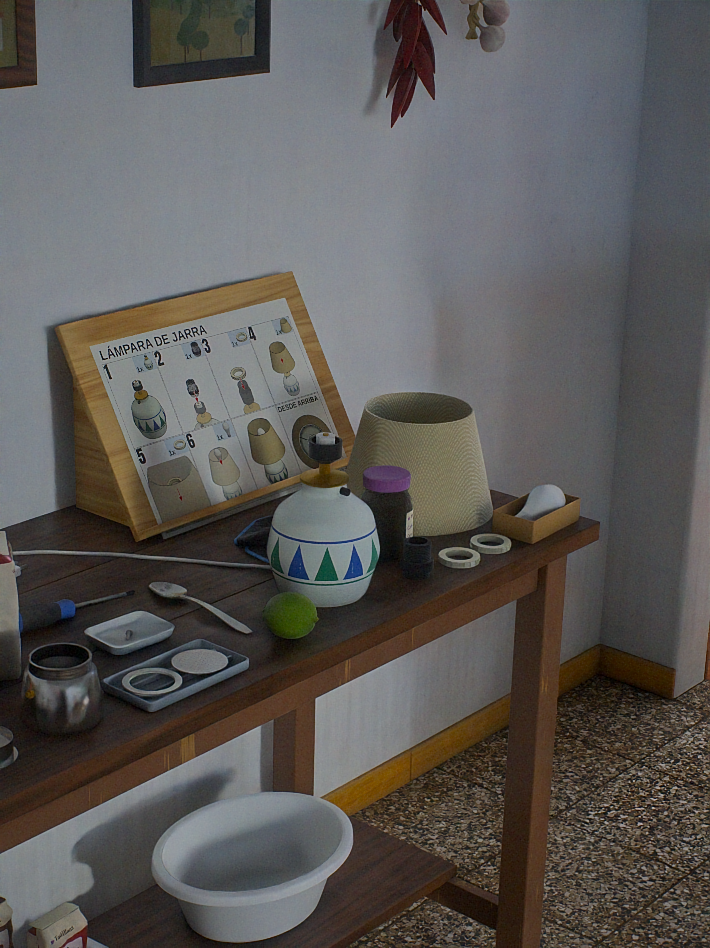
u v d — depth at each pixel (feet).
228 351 9.552
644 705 13.502
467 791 12.226
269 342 9.774
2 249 8.582
